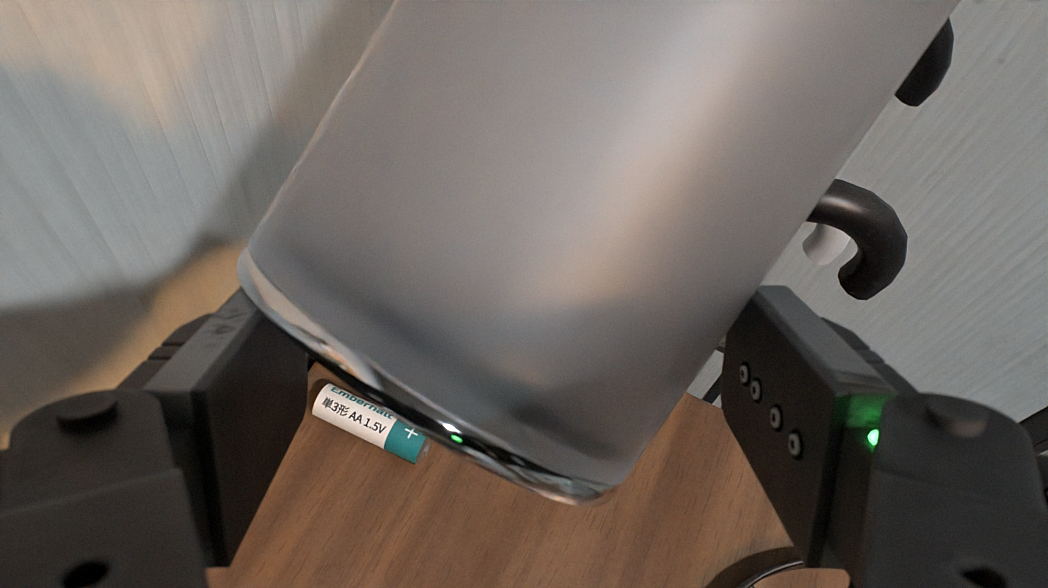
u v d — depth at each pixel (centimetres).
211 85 20.6
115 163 18.6
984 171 60.2
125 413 7.2
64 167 17.2
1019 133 56.7
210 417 8.0
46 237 17.6
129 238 20.3
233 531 8.7
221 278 25.5
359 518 30.5
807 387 8.7
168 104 19.4
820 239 50.8
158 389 7.9
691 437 33.8
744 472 33.2
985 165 59.8
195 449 8.0
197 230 23.0
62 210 17.7
